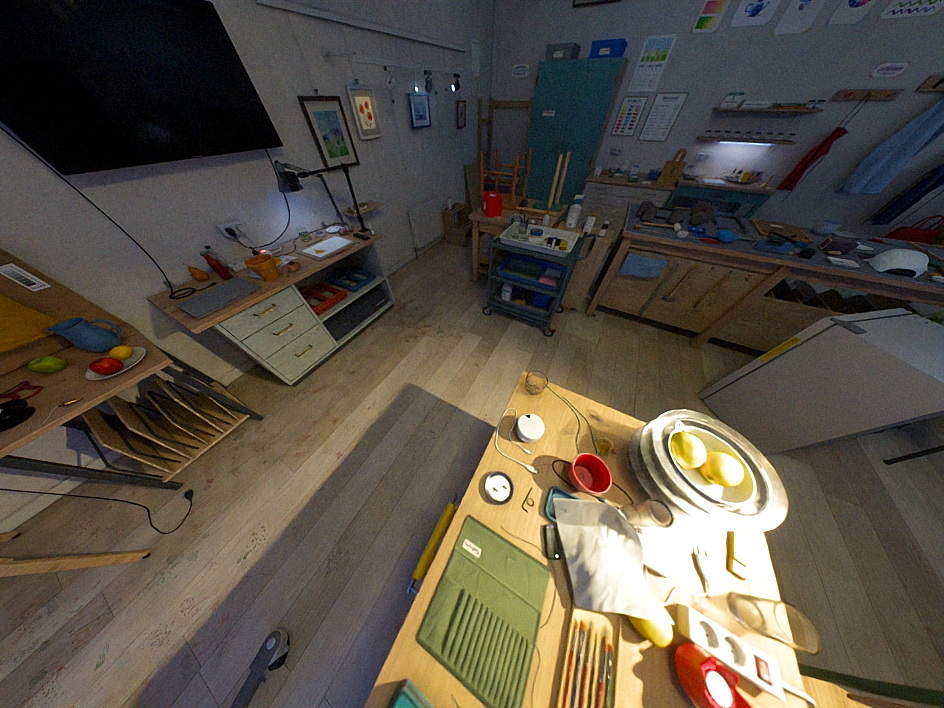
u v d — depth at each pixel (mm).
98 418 1173
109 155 1012
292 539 1164
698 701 426
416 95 2277
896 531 1180
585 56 2723
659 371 1869
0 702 852
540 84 2723
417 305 2466
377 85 1967
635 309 2109
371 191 2274
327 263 1577
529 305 2150
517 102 3254
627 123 2913
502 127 3564
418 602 550
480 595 557
